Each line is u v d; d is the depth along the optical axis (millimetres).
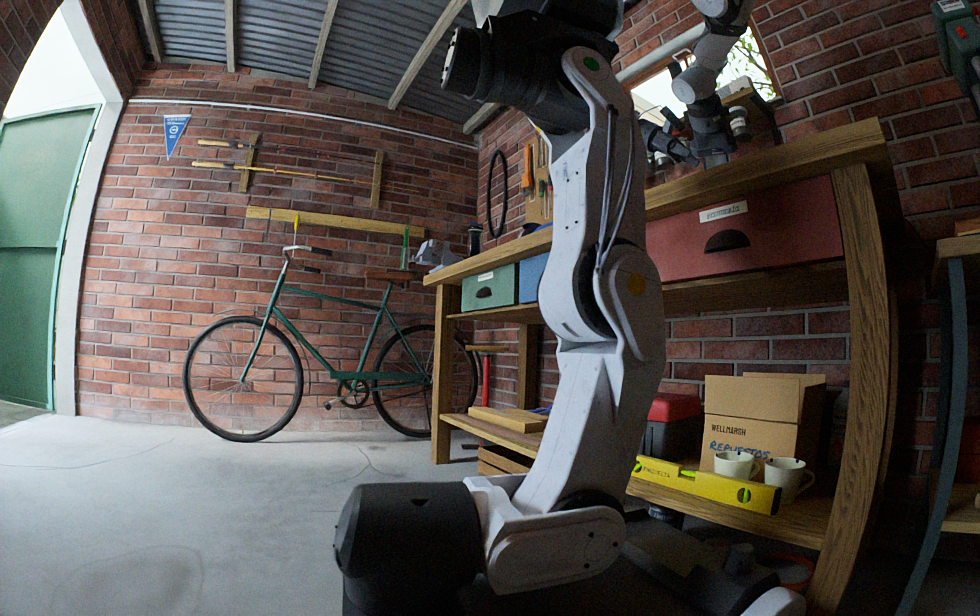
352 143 2441
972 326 366
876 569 442
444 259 1749
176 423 1889
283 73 2259
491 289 1427
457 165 2774
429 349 2604
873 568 452
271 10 1643
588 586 509
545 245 1086
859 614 341
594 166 533
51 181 1521
